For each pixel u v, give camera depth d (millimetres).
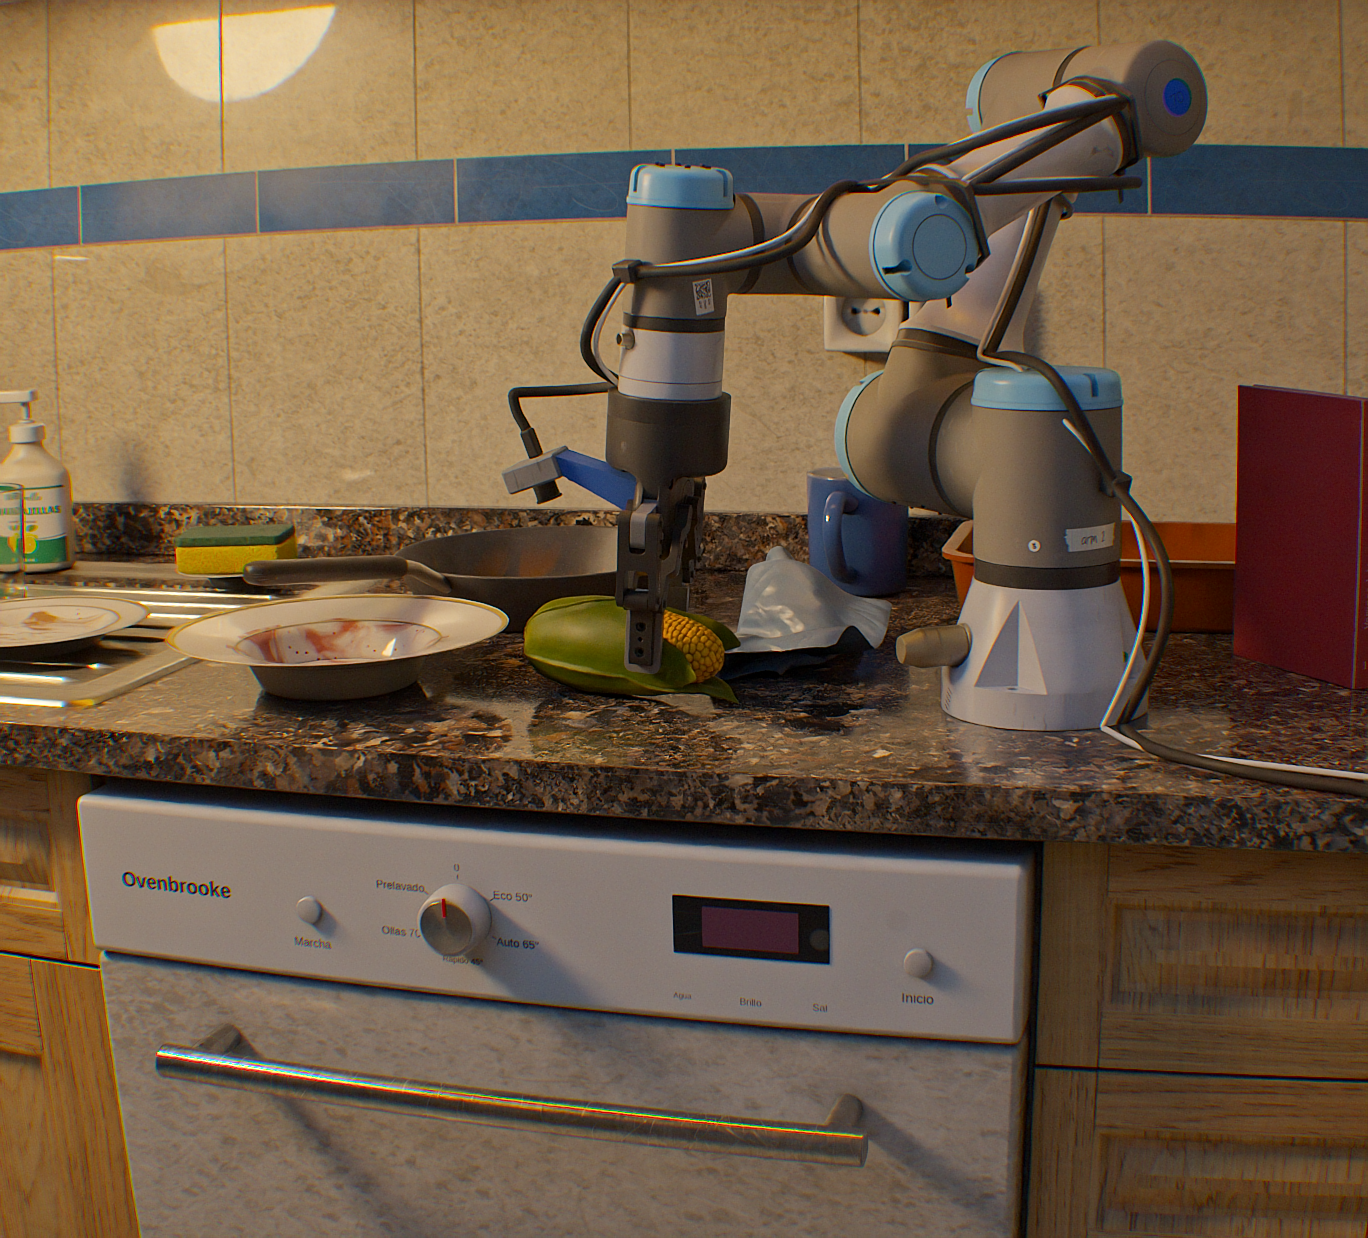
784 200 1204
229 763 1173
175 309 1821
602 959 1127
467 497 1774
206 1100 1231
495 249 1724
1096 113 1143
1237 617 1326
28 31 1814
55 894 1275
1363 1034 1045
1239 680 1262
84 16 1794
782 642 1276
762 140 1642
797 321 1663
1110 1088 1091
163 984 1222
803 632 1283
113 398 1857
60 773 1246
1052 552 1151
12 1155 1327
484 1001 1162
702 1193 1143
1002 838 1051
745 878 1094
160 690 1297
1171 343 1581
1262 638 1304
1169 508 1606
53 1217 1335
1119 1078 1088
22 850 1270
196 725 1203
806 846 1101
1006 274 1261
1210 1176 1086
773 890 1090
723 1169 1136
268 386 1808
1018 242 1262
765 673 1318
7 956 1290
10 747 1218
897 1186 1108
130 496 1871
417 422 1774
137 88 1791
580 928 1127
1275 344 1557
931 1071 1089
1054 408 1135
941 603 1539
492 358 1743
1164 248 1568
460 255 1733
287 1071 1141
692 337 1176
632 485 1220
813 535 1576
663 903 1110
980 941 1063
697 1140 1069
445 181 1723
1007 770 1074
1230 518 1594
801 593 1373
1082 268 1590
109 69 1796
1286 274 1544
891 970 1080
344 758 1150
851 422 1292
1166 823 1024
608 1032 1139
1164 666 1308
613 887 1116
